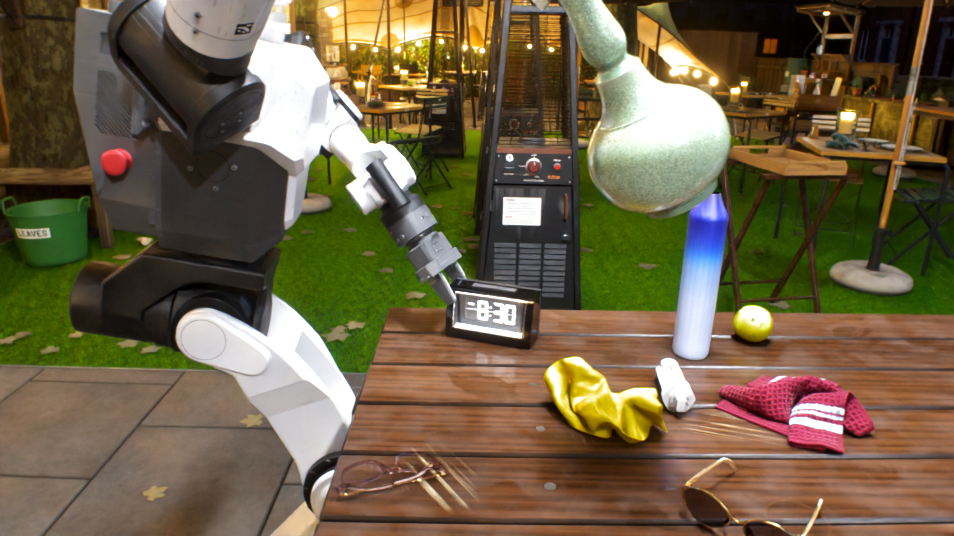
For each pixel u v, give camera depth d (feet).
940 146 27.767
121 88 2.656
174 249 2.964
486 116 14.523
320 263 13.194
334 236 15.003
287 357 3.214
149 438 7.194
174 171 2.728
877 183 22.494
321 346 3.662
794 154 10.404
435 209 17.680
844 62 40.413
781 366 3.721
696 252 3.582
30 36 14.332
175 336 3.177
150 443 7.104
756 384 3.411
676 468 2.799
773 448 2.944
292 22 15.808
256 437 7.272
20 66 14.473
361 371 8.796
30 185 15.219
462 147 25.581
